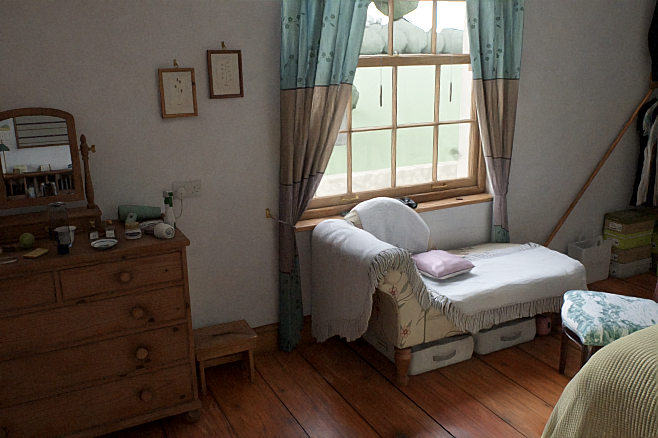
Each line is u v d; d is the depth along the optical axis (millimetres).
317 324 3544
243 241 3303
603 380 1958
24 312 2395
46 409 2526
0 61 2589
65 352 2507
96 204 2905
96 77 2775
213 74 3000
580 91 4208
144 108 2904
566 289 3487
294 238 3329
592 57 4185
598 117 4350
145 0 2795
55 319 2457
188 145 3042
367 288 2924
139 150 2938
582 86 4205
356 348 3553
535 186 4222
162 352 2703
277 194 3330
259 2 3039
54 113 2655
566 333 2899
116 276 2530
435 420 2868
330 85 3230
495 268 3546
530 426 2813
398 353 3094
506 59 3694
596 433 1950
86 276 2474
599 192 4543
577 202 4458
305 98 3162
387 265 2862
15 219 2640
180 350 2741
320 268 3350
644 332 2091
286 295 3390
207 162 3107
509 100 3786
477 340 3453
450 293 3198
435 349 3277
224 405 3005
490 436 2745
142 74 2864
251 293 3399
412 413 2923
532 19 3864
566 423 2048
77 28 2694
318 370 3318
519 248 3869
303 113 3168
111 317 2561
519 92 3956
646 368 1882
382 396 3067
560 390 3101
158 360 2703
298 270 3393
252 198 3268
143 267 2574
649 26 4373
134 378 2671
